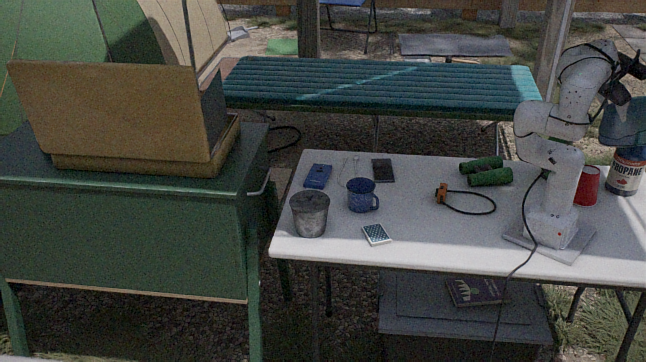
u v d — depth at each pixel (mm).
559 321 2336
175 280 1838
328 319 2413
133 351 2258
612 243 1643
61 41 3496
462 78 3373
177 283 1844
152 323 2412
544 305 1973
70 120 1586
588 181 1759
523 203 1612
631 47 5073
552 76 3613
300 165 2041
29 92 1544
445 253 1619
